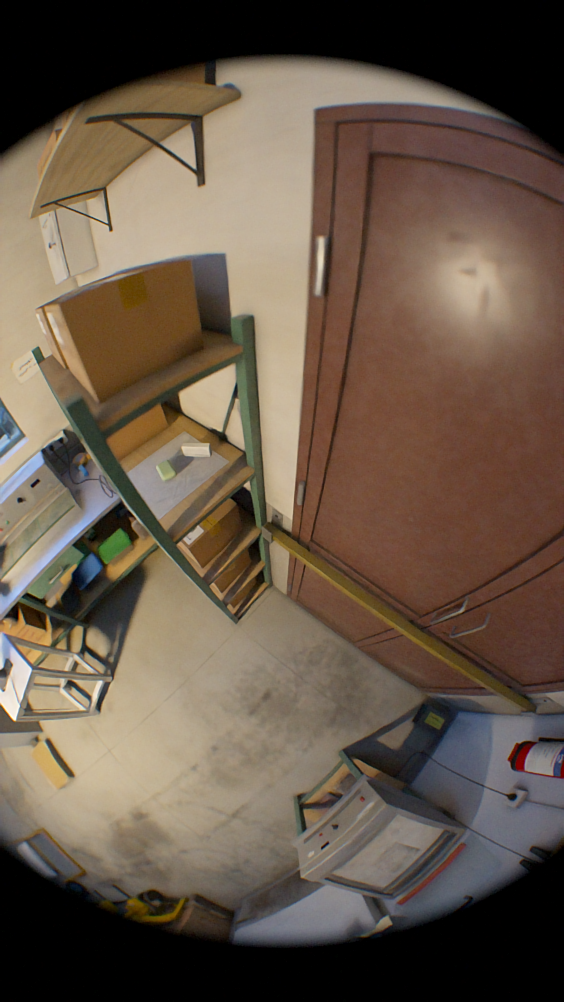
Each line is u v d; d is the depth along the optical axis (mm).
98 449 371
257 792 1025
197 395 836
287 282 365
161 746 1176
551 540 322
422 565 649
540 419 249
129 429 815
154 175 251
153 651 1588
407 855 303
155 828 722
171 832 725
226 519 984
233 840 746
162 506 738
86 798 742
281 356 501
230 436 872
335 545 908
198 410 903
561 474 260
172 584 1899
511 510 368
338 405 506
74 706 1225
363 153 125
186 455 851
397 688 1448
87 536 1785
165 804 884
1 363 774
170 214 343
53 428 1286
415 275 247
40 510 1218
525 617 459
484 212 119
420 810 497
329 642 1673
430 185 129
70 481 1419
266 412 661
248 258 364
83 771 900
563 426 224
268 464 827
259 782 1074
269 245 322
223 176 228
